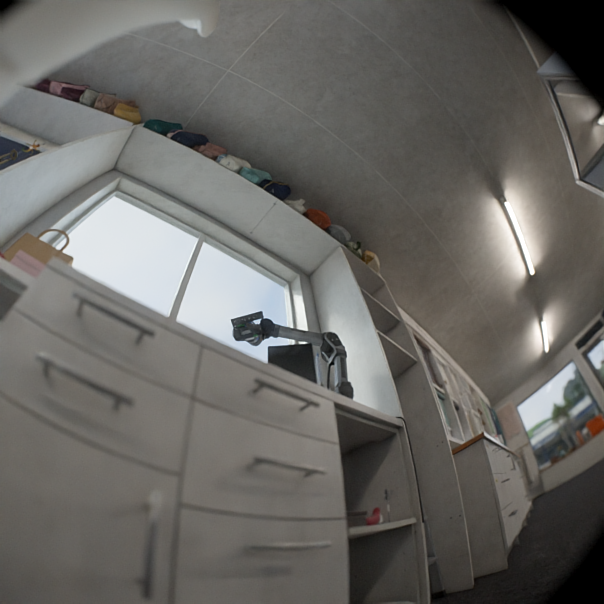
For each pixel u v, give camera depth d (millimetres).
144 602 203
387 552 602
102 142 1002
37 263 542
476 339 2869
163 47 1039
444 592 535
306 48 1077
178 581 254
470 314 2588
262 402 587
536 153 1180
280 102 1398
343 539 448
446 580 601
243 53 1124
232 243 1752
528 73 704
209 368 562
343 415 756
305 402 605
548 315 2514
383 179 1737
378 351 1160
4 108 876
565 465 2052
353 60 1102
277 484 472
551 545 422
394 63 1056
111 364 433
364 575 599
